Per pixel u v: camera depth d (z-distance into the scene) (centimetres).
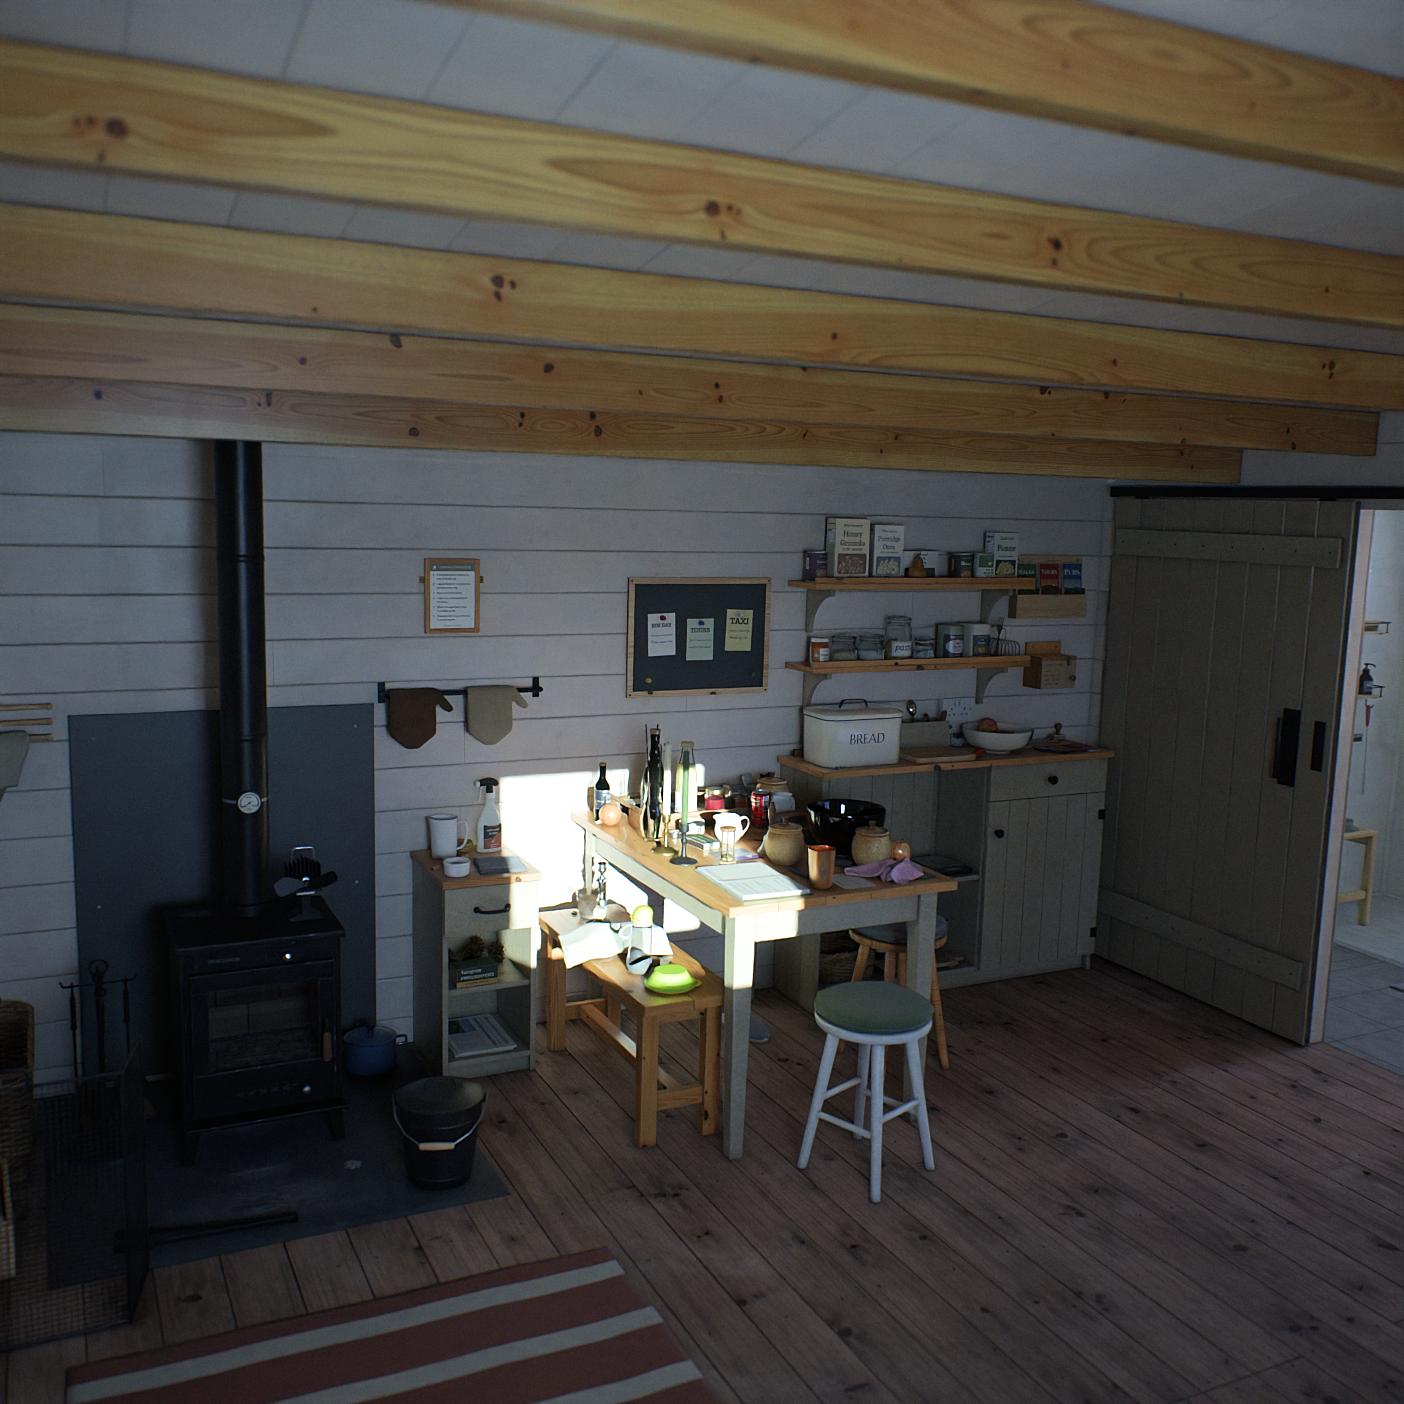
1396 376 362.5
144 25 164.0
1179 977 522.1
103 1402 270.9
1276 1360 296.4
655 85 185.8
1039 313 307.1
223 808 382.3
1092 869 538.3
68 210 219.4
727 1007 376.0
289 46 170.5
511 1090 420.8
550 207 197.2
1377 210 249.1
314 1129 390.0
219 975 360.9
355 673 430.4
